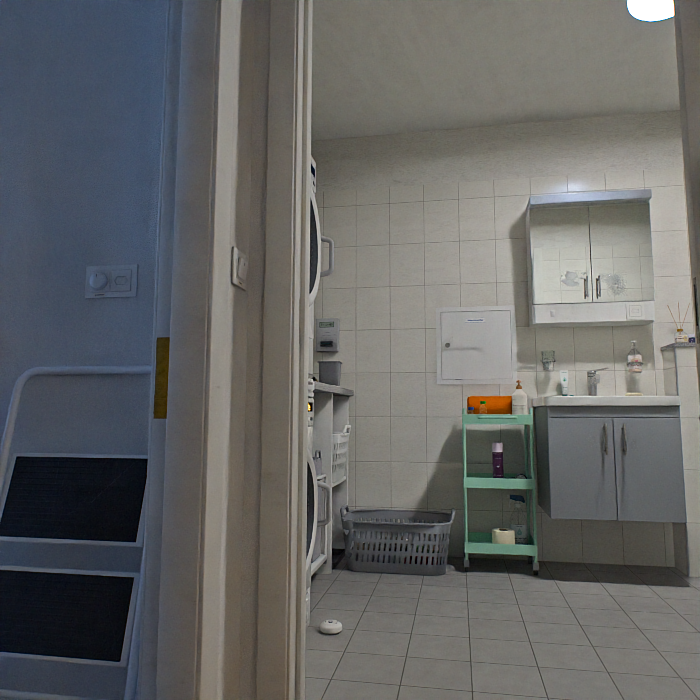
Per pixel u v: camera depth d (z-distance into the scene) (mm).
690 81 1358
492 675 1715
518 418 2865
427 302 3334
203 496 1158
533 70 2844
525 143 3338
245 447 1397
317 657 1839
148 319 1481
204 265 1208
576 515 2647
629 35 2581
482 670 1748
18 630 1317
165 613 1139
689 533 2797
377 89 3014
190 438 1171
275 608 1329
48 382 1512
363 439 3310
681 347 2898
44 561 1456
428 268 3356
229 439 1308
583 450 2673
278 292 1415
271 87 1482
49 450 1489
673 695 1595
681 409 2866
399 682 1668
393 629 2082
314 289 2044
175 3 1319
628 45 2650
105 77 1587
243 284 1392
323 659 1824
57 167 1582
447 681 1675
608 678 1698
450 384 3258
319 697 1578
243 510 1380
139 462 1390
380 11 2432
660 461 2610
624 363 3107
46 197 1577
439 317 3309
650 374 3077
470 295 3295
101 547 1433
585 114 3257
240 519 1365
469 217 3347
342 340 3398
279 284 1417
